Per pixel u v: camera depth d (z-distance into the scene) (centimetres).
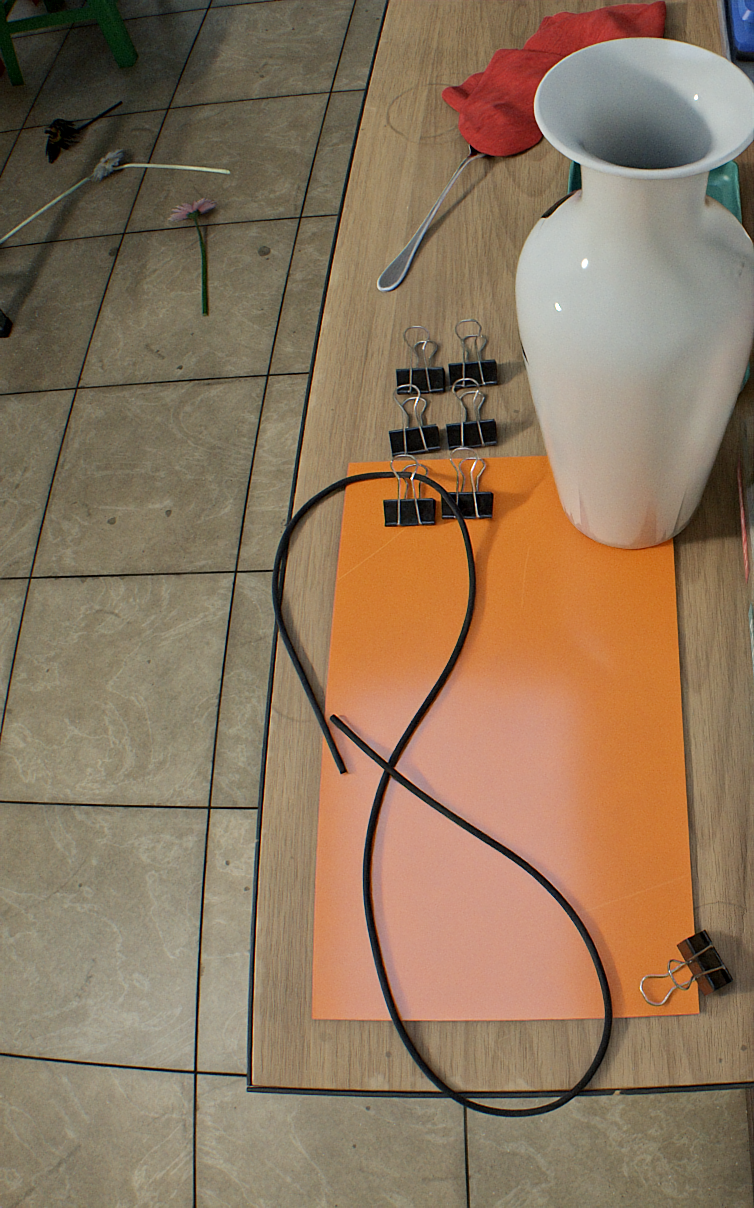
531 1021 55.1
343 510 68.2
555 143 41.8
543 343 50.9
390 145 83.5
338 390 72.4
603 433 54.8
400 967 55.6
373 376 73.0
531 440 71.4
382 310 75.7
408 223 79.6
